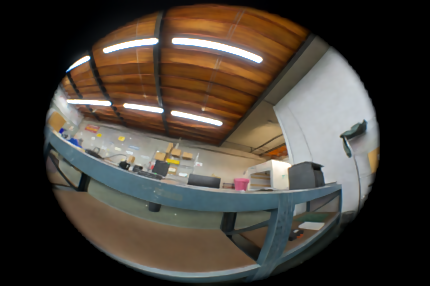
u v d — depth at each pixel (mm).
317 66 1167
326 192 524
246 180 760
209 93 3599
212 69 2405
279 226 318
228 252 351
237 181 772
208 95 3512
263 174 5305
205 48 1829
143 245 269
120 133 6127
